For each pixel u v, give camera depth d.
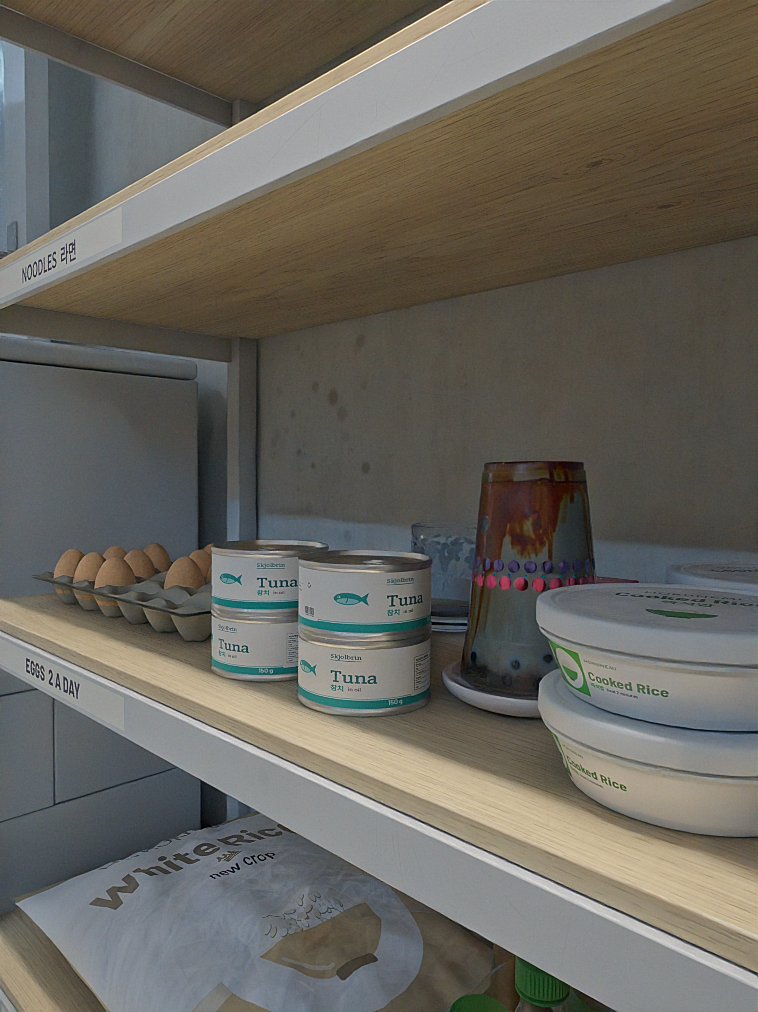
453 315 0.795
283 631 0.507
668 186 0.474
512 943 0.290
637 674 0.296
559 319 0.704
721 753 0.278
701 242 0.587
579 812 0.315
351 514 0.916
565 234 0.570
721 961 0.238
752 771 0.277
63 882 0.822
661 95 0.361
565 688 0.355
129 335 0.923
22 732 0.894
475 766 0.363
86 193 1.427
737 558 0.594
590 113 0.379
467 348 0.782
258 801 0.410
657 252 0.614
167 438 1.016
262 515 1.047
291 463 0.998
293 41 0.869
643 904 0.257
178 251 0.623
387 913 0.701
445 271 0.678
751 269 0.582
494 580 0.445
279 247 0.610
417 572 0.446
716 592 0.384
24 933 0.805
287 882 0.732
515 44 0.280
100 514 0.953
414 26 0.323
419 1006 0.601
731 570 0.474
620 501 0.664
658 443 0.638
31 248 0.638
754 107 0.371
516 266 0.659
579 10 0.261
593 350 0.679
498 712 0.434
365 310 0.843
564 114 0.380
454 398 0.796
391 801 0.343
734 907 0.246
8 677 0.881
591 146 0.417
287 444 1.003
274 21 0.831
